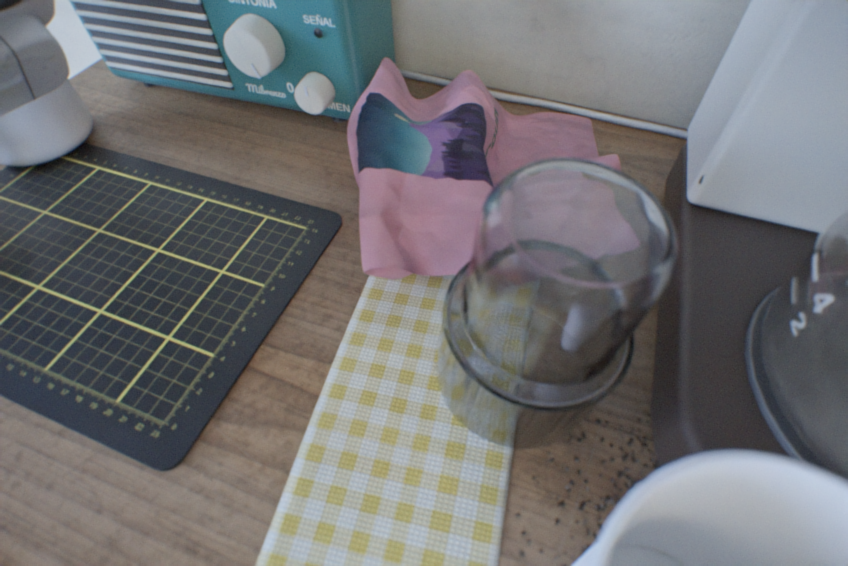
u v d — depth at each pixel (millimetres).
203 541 199
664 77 354
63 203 322
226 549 198
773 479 124
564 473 216
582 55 364
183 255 292
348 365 245
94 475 216
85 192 328
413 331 258
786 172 225
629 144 361
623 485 212
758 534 146
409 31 401
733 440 182
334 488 209
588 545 198
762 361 199
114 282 280
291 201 320
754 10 223
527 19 358
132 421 229
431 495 208
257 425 230
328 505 205
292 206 317
